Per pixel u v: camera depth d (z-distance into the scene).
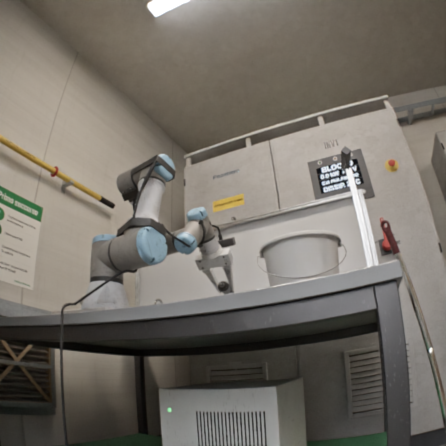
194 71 2.254
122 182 0.943
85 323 0.669
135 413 1.721
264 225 1.581
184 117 2.716
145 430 1.434
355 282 0.463
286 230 1.523
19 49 1.449
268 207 1.868
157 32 1.898
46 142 1.607
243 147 2.214
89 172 1.899
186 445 0.739
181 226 2.787
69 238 1.651
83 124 1.914
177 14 1.781
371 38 1.936
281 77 2.341
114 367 1.699
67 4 1.564
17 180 1.392
